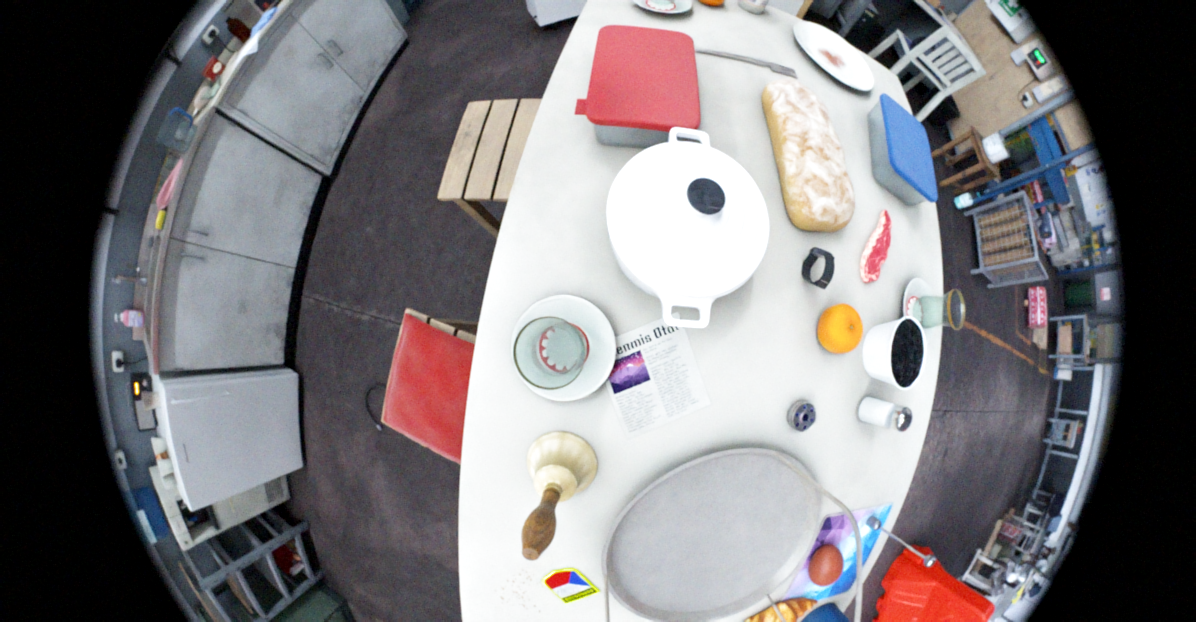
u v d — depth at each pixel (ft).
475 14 3.849
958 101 2.777
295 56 1.669
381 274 3.543
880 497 1.037
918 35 2.483
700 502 1.039
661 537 1.029
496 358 1.078
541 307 1.039
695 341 1.084
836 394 1.072
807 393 1.073
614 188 0.837
